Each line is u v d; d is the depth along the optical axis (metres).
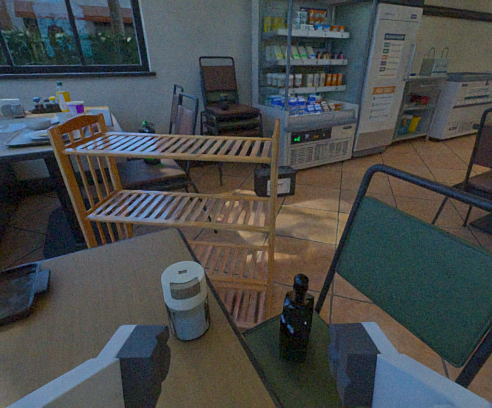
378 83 2.887
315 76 2.762
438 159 3.323
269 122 2.786
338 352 0.089
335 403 0.564
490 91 3.991
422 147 3.753
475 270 0.474
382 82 2.908
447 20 3.971
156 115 2.651
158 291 0.494
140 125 2.621
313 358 0.647
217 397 0.342
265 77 2.857
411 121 3.887
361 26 2.710
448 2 3.834
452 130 3.963
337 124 2.846
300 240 1.856
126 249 0.599
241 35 2.713
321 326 0.727
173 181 1.654
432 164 3.169
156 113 2.643
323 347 0.670
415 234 0.555
